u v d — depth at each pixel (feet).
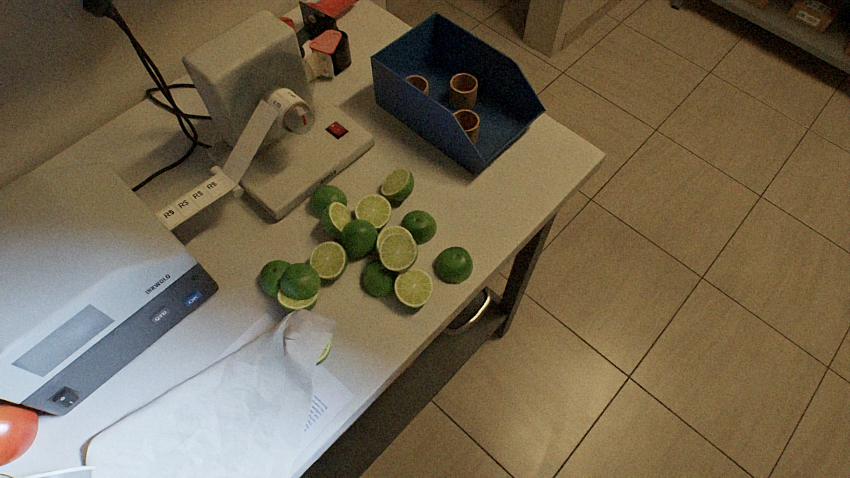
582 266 5.512
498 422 4.721
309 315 2.134
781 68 7.070
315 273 2.194
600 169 6.142
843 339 5.166
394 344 2.185
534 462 4.559
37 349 1.667
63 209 1.851
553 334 5.139
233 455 1.955
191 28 2.826
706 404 4.828
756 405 4.829
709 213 5.872
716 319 5.246
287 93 2.246
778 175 6.160
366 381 2.108
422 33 2.743
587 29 7.338
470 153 2.496
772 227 5.797
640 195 5.973
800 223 5.831
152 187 2.548
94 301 1.733
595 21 7.380
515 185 2.594
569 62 7.017
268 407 2.044
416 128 2.706
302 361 2.029
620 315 5.250
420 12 7.461
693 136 6.426
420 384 4.224
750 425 4.739
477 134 2.655
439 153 2.682
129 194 2.060
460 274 2.282
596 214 5.834
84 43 2.444
